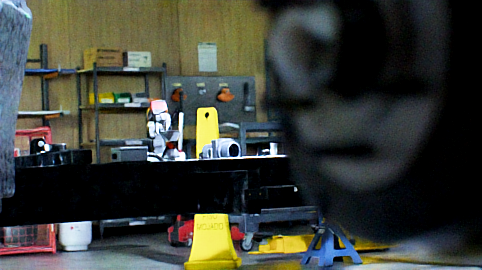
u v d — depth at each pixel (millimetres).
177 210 4310
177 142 11957
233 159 4434
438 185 719
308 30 738
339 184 811
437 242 756
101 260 7937
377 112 751
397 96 714
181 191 4322
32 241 9061
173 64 12050
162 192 4285
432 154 722
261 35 12571
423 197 726
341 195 810
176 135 4840
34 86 11323
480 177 694
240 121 12364
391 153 748
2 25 3247
